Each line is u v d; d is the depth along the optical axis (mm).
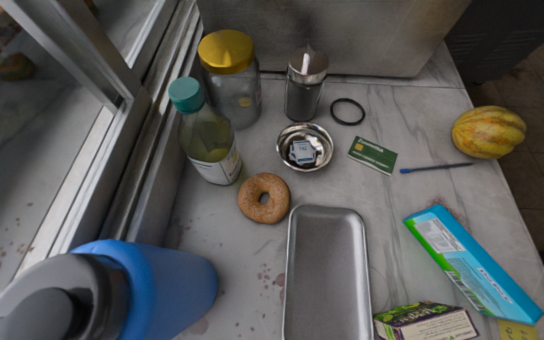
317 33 418
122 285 134
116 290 127
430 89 499
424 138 440
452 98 488
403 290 322
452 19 381
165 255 192
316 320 302
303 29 413
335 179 399
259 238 353
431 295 319
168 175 352
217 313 308
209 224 362
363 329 295
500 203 381
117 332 126
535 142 1521
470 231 360
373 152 423
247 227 360
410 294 320
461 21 1162
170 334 183
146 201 299
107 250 153
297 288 318
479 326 303
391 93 493
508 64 1503
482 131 363
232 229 359
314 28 410
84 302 117
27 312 106
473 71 1520
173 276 180
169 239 351
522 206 1317
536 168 1431
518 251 347
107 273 128
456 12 371
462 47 1319
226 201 379
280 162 414
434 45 425
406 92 495
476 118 374
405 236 356
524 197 1343
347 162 415
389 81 510
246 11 390
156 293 149
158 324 151
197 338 295
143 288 144
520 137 347
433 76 518
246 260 338
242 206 355
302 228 356
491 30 1238
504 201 383
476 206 379
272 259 339
